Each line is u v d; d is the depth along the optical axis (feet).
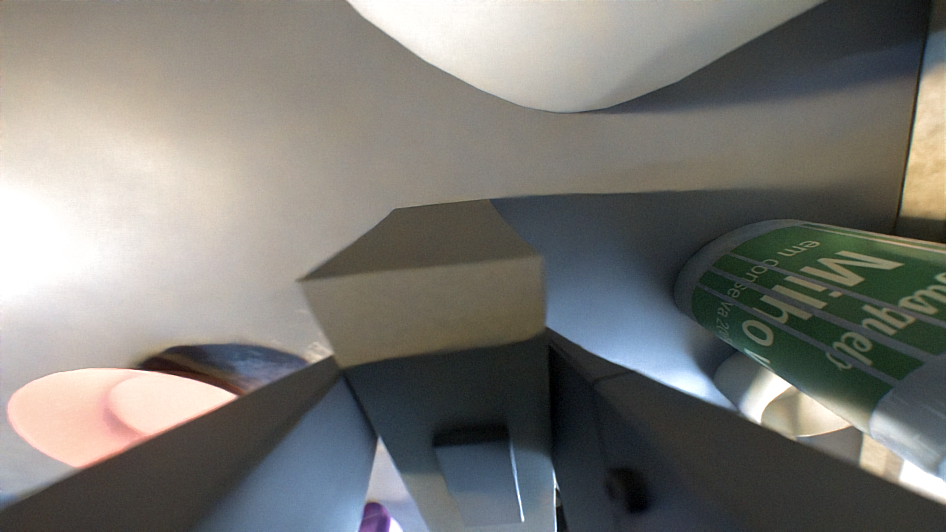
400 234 0.228
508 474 0.228
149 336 0.490
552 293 0.483
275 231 0.411
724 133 0.374
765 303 0.342
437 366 0.180
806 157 0.393
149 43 0.306
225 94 0.330
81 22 0.296
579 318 0.511
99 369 0.437
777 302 0.332
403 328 0.165
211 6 0.294
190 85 0.325
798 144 0.384
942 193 0.398
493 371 0.184
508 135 0.364
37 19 0.293
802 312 0.308
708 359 0.576
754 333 0.355
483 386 0.191
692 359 0.574
